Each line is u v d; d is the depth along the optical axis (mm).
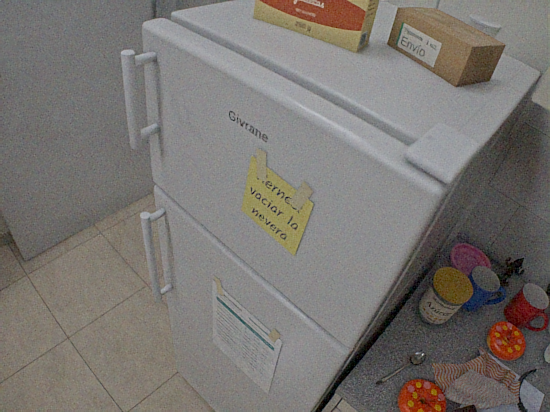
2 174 1529
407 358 825
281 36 622
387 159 421
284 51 577
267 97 499
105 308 1775
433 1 878
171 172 776
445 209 502
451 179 385
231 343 976
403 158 421
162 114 699
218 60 538
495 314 936
